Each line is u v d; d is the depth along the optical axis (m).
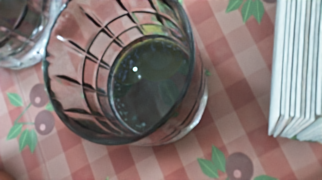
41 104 0.293
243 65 0.260
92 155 0.276
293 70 0.150
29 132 0.292
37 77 0.298
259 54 0.258
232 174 0.250
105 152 0.274
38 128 0.291
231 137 0.254
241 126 0.253
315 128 0.172
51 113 0.290
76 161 0.279
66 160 0.281
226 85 0.260
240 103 0.256
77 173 0.277
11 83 0.303
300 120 0.154
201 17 0.273
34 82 0.298
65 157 0.281
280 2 0.195
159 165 0.263
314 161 0.239
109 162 0.272
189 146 0.260
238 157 0.251
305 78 0.149
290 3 0.155
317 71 0.150
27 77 0.300
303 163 0.241
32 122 0.293
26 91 0.298
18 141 0.293
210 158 0.255
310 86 0.148
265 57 0.257
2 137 0.297
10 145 0.294
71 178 0.277
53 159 0.283
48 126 0.289
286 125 0.184
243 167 0.249
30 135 0.291
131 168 0.268
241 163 0.250
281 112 0.149
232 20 0.267
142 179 0.264
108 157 0.273
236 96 0.257
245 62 0.260
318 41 0.153
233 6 0.268
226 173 0.251
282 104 0.149
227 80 0.261
